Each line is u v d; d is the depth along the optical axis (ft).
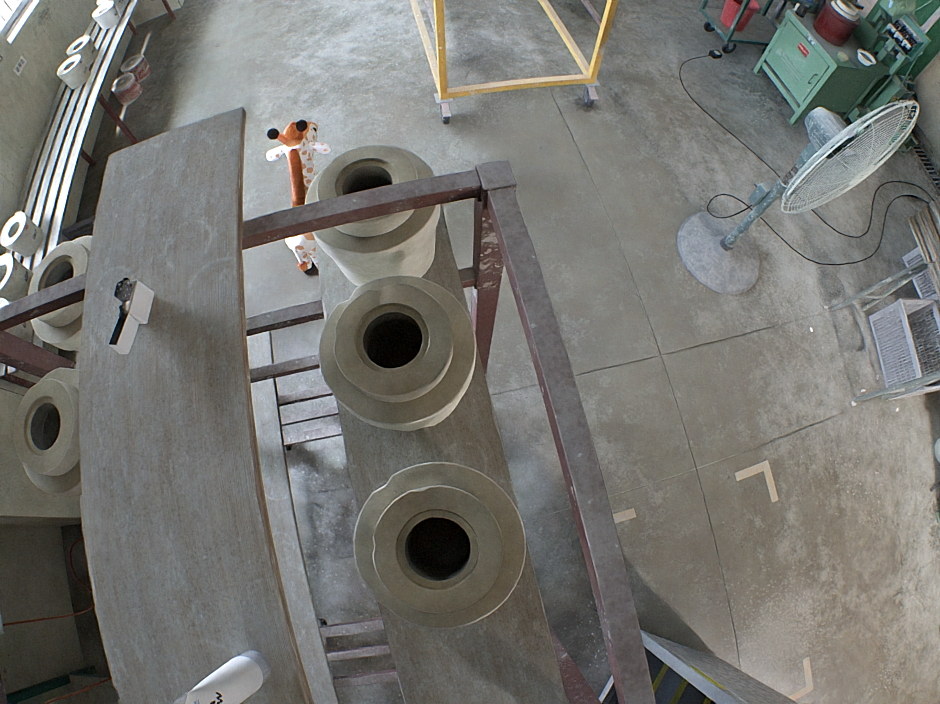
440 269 2.373
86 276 1.528
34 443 1.506
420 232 1.903
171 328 1.412
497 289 2.538
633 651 1.183
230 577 1.180
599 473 1.350
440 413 1.714
